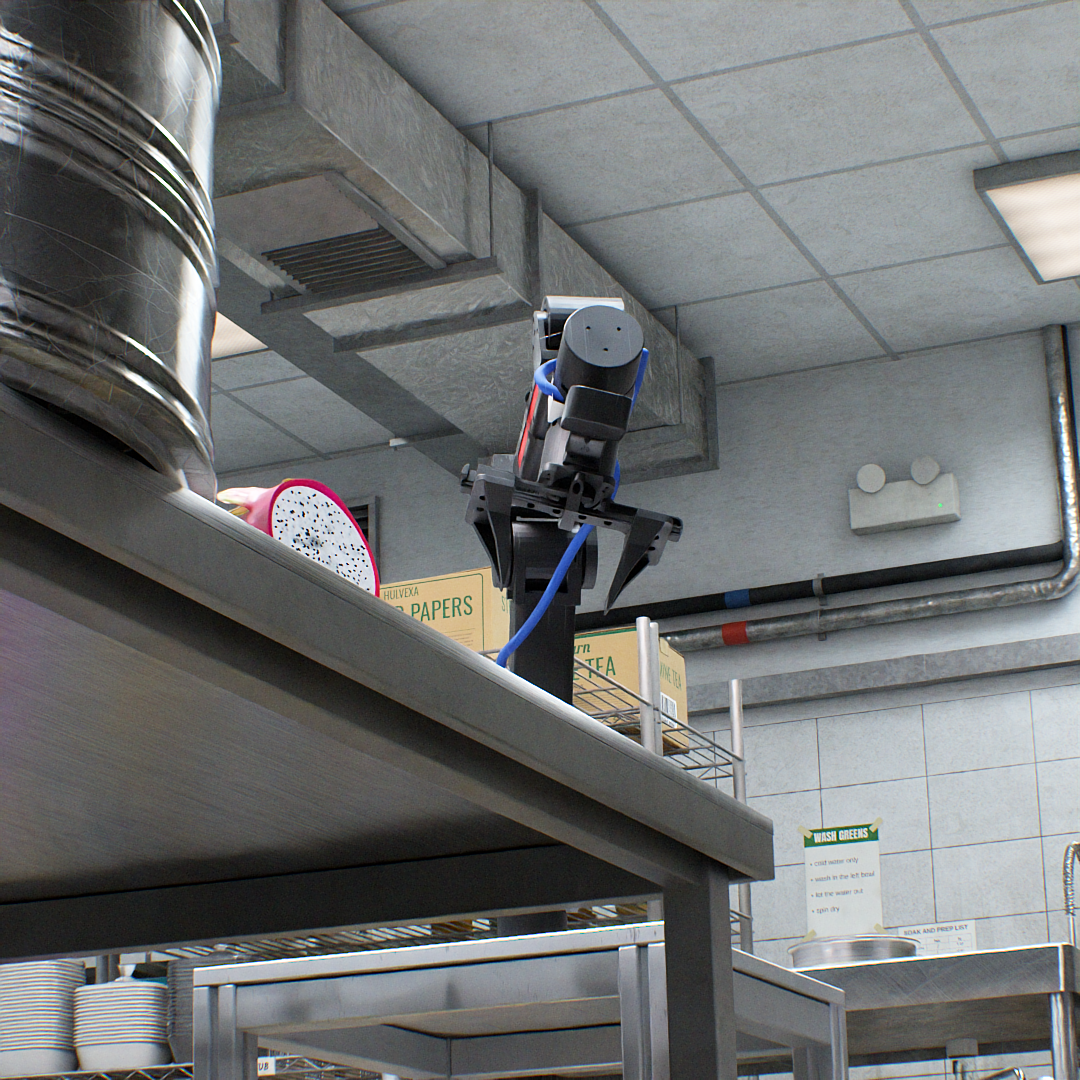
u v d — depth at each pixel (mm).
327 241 5883
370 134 5604
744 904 5321
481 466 2034
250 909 2035
